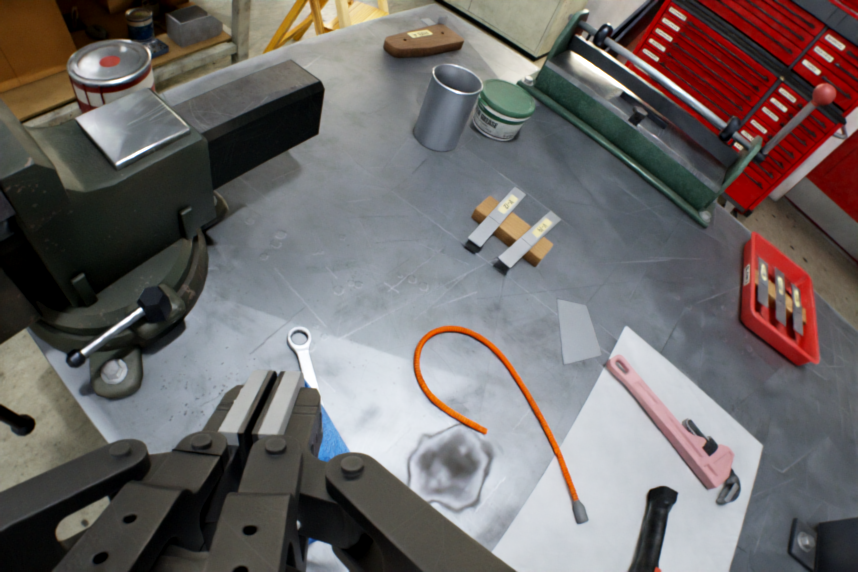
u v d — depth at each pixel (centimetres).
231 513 7.4
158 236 45.1
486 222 68.0
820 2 162.4
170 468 8.9
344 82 81.5
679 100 227.5
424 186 71.9
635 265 76.7
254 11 238.6
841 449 68.2
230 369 48.0
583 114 94.9
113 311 41.8
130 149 37.3
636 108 85.9
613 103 90.2
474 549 7.6
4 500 7.2
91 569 5.7
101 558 6.1
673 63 218.2
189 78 192.7
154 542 6.6
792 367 75.7
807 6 166.0
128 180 37.0
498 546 45.5
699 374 67.4
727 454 57.3
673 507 53.3
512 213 71.0
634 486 53.6
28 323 36.7
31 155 27.0
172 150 39.7
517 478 50.6
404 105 82.4
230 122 46.5
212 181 49.7
